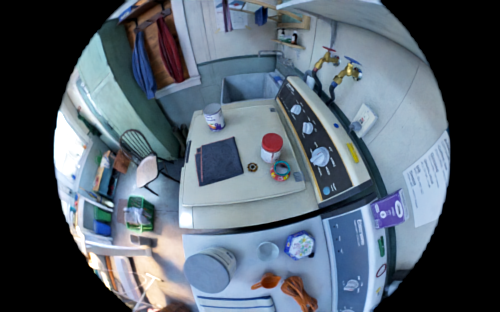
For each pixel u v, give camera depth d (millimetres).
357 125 310
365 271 116
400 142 169
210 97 1321
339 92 414
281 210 395
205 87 1193
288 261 289
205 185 434
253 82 1183
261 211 397
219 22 614
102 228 597
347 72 270
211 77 1108
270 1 457
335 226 294
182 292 574
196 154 507
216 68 1035
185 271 178
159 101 1157
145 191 1309
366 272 110
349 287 114
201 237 343
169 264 791
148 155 1118
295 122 551
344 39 239
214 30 678
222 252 274
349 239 227
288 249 287
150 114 1004
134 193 1273
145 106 903
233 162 474
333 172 344
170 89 1069
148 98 884
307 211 384
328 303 130
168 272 717
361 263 146
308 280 231
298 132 530
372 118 252
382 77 172
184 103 1302
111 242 649
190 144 543
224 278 179
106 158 1119
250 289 230
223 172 453
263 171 459
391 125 197
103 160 1045
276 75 1050
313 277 234
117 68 380
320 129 407
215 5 445
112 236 736
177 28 532
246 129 578
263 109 658
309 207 391
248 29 723
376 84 210
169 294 493
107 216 848
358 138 362
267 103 722
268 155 424
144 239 812
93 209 624
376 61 164
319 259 275
